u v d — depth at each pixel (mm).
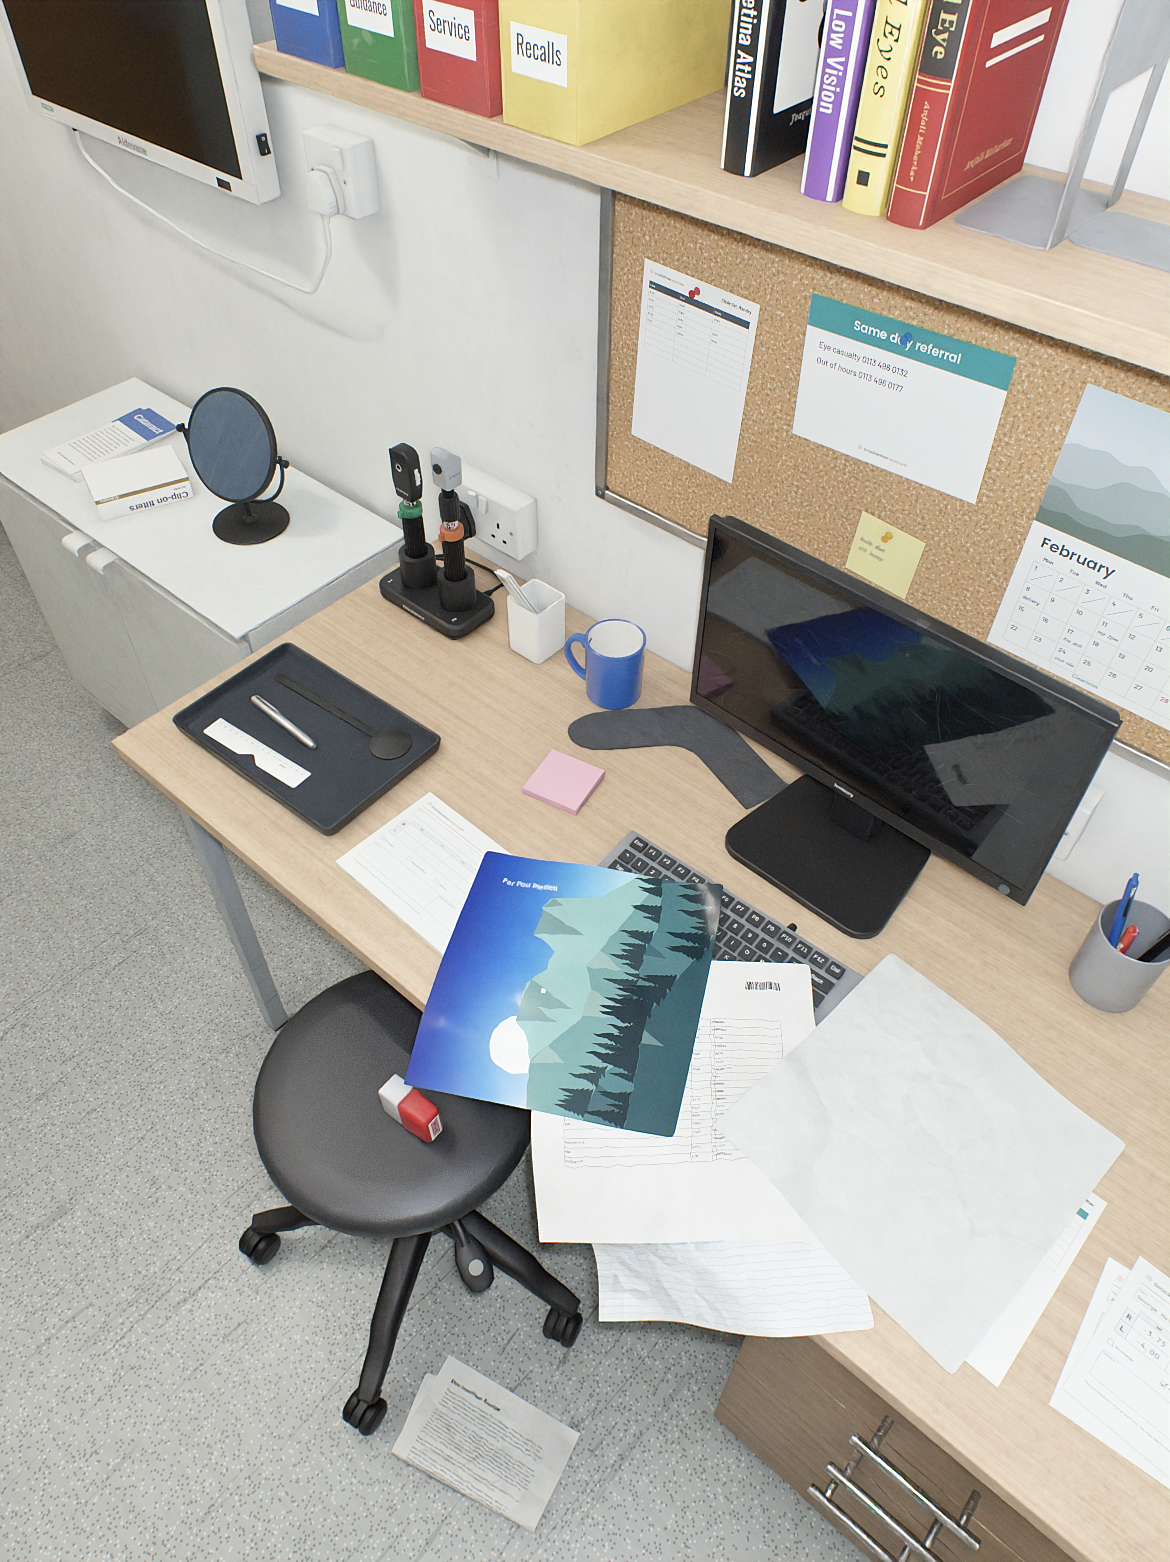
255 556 1722
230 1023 1957
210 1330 1617
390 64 972
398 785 1371
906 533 1136
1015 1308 963
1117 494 966
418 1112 1267
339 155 1331
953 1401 914
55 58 1588
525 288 1317
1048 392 957
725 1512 1471
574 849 1305
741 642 1197
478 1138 1302
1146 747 1092
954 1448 894
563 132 891
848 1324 953
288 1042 1389
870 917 1228
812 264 1036
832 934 1227
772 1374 1254
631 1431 1534
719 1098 1072
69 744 2415
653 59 905
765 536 1108
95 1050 1920
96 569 1750
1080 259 752
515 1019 1144
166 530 1766
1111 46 668
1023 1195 1030
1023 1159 1053
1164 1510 864
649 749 1416
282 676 1491
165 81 1449
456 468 1406
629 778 1382
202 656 1729
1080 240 769
